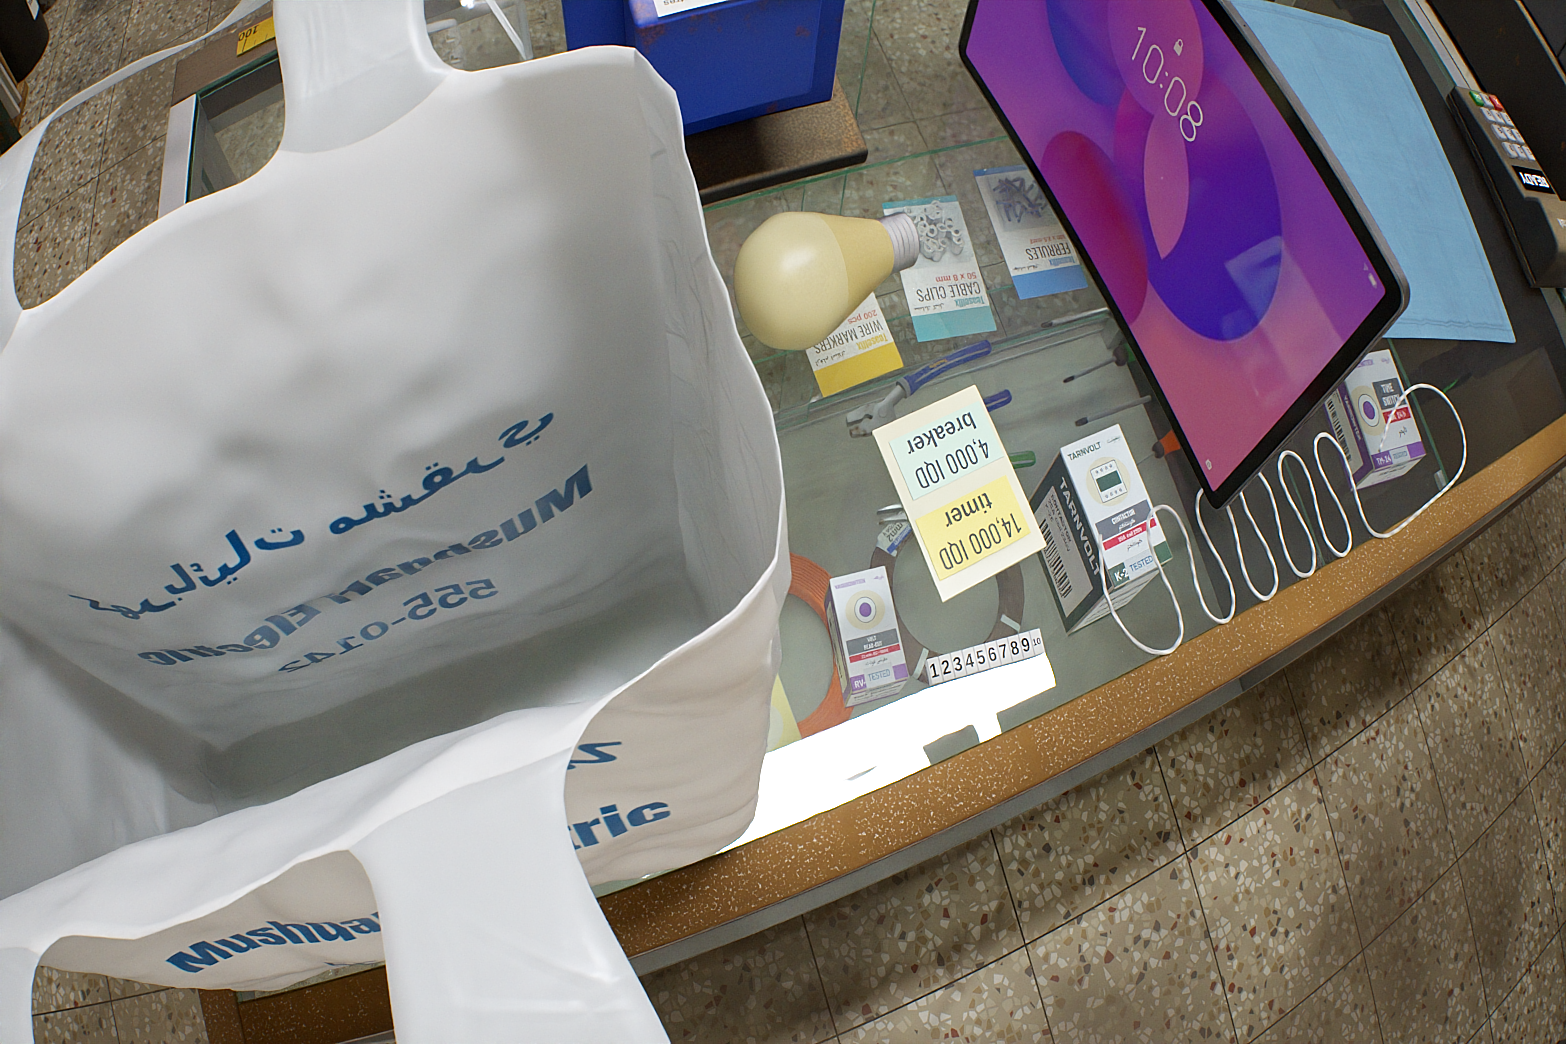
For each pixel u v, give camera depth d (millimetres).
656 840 328
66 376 175
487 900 135
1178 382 468
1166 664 448
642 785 262
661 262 248
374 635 341
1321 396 367
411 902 134
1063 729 434
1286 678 1439
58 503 191
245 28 534
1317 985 1280
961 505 460
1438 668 1472
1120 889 1315
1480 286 562
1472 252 573
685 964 1238
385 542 272
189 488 218
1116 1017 1254
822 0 450
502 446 266
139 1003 1101
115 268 171
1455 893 1338
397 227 198
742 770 277
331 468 237
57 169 1566
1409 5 674
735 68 424
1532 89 583
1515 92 606
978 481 466
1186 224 419
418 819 143
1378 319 319
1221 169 381
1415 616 1500
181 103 512
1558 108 558
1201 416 458
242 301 193
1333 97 599
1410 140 601
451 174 196
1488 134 586
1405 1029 1257
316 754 397
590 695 420
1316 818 1368
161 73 1661
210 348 197
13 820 206
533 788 144
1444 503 497
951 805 419
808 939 1263
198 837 169
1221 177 383
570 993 131
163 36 1700
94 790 264
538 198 214
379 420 231
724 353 190
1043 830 1335
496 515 295
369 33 179
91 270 167
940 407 476
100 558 212
